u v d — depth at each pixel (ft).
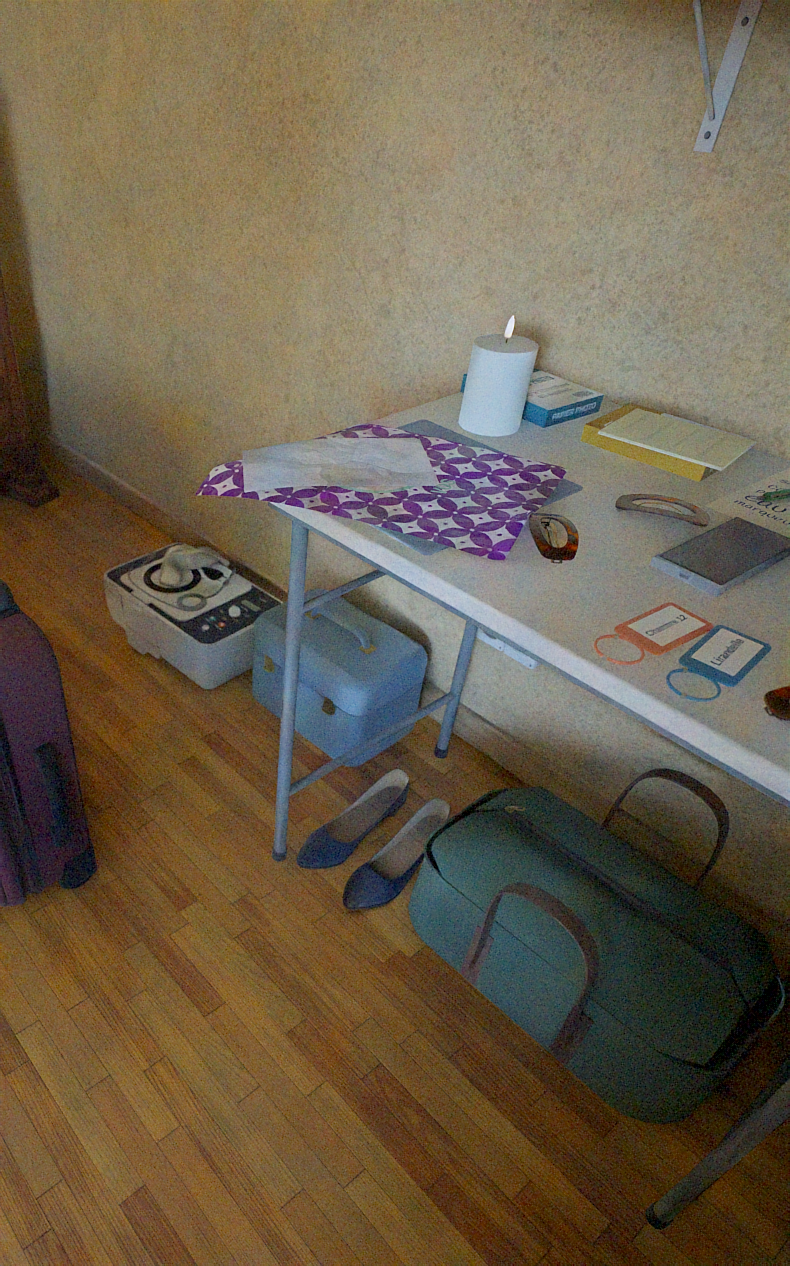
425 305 4.309
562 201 3.536
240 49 4.580
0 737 3.507
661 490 2.994
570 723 4.705
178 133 5.251
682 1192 3.060
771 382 3.191
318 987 4.089
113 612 6.291
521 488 2.977
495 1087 3.706
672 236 3.256
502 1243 3.237
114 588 6.073
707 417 3.429
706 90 2.879
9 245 7.679
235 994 4.061
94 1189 3.389
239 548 6.713
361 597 5.735
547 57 3.353
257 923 4.375
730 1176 3.421
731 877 4.268
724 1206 3.336
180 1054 3.828
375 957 4.217
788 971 4.146
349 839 4.763
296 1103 3.655
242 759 5.319
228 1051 3.839
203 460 6.594
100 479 8.112
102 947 4.264
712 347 3.305
